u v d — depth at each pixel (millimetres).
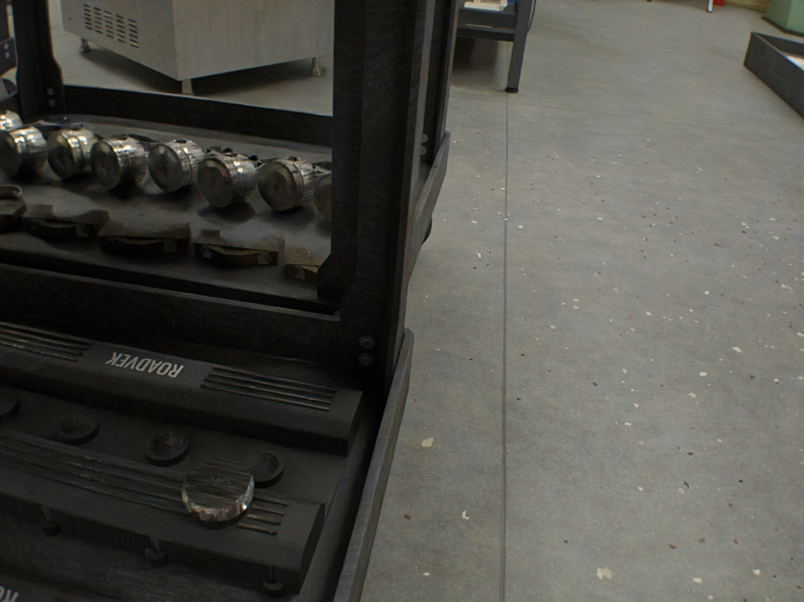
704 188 1799
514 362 1112
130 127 1381
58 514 561
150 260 958
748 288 1371
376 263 695
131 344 799
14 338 719
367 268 701
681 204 1697
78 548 562
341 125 677
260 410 668
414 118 555
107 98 1398
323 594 549
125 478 576
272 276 946
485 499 869
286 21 2147
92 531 563
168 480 581
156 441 662
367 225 673
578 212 1613
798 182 1912
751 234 1586
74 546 564
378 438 610
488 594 756
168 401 678
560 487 895
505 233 1496
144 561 560
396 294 653
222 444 670
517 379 1076
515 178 1759
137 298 786
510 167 1819
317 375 776
